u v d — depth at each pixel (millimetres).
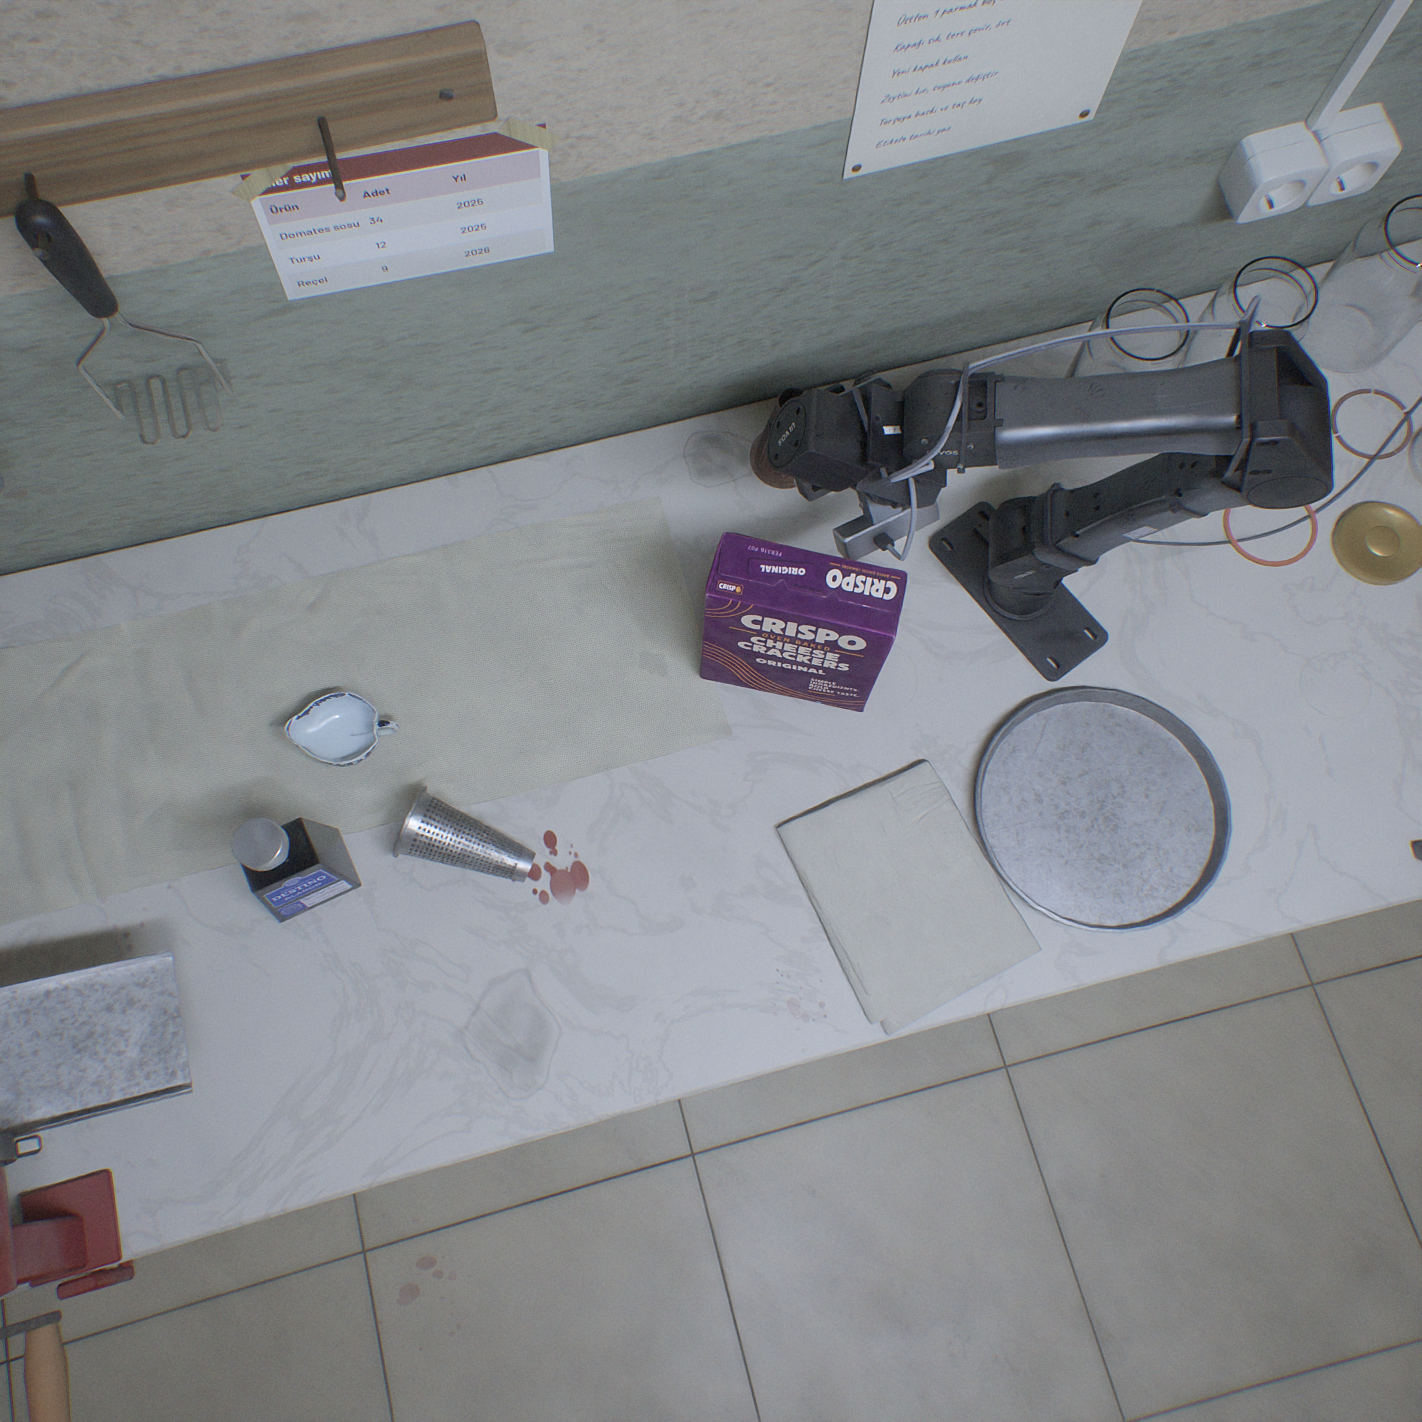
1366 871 1330
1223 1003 2160
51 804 1336
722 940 1305
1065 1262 2053
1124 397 1038
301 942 1302
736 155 1096
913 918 1306
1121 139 1216
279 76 886
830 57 1023
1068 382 1054
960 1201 2074
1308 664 1389
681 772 1351
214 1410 1990
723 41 979
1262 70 1182
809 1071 2124
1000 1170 2087
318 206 1026
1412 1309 2042
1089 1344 2023
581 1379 2003
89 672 1374
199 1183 1242
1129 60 1120
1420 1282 2053
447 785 1344
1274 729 1369
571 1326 2022
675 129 1049
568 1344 2015
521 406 1364
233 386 1211
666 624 1394
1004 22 1035
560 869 1322
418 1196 2069
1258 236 1441
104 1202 1229
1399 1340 2031
